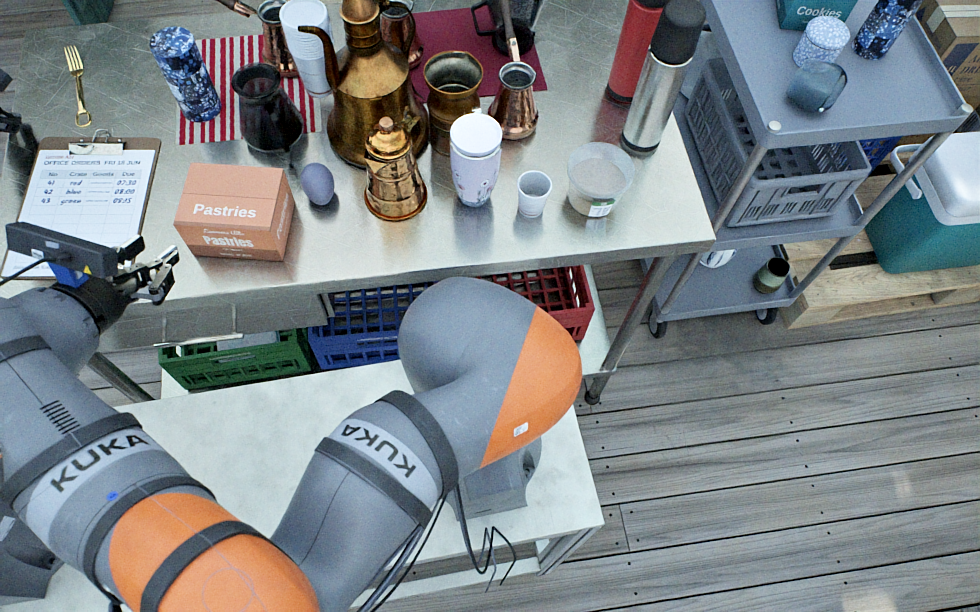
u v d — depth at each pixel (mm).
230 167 1058
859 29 1358
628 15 1101
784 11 1332
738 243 1559
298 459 1115
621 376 1984
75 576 1034
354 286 1111
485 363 700
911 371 2020
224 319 1166
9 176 1146
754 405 1961
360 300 1769
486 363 700
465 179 1063
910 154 2156
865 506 1854
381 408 657
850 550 1807
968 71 1852
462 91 1149
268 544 541
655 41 1011
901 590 1769
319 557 620
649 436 1916
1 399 565
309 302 1155
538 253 1115
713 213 1601
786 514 1839
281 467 1109
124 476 561
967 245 1862
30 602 1017
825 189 1496
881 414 1962
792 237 1571
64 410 583
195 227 1018
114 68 1247
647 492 1853
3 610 1011
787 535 1818
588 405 1946
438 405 664
